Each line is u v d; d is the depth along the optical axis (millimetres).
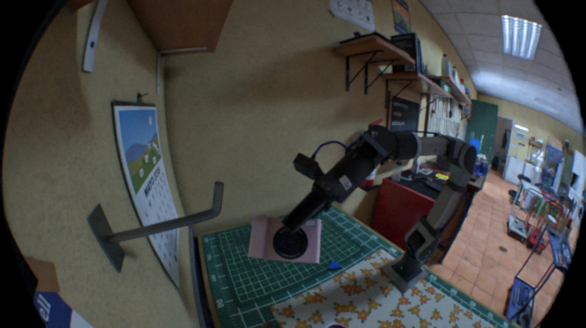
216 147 626
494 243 1186
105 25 75
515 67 875
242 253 576
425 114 1359
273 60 620
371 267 504
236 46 537
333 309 373
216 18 252
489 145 2306
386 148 285
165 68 444
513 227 1127
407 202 971
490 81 2072
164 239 289
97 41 73
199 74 513
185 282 338
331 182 235
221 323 318
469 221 1765
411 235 435
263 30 556
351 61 790
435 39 1211
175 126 529
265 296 416
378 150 276
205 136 594
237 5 470
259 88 634
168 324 151
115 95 150
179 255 379
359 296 404
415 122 1266
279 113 705
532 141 1829
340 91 814
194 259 497
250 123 662
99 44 80
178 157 565
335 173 290
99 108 113
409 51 715
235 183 706
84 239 68
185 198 618
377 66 887
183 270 364
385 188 1120
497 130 4022
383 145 287
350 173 284
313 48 677
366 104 926
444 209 350
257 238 275
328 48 709
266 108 673
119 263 110
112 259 100
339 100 828
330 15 651
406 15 895
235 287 437
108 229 111
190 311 272
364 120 953
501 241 1148
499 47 807
